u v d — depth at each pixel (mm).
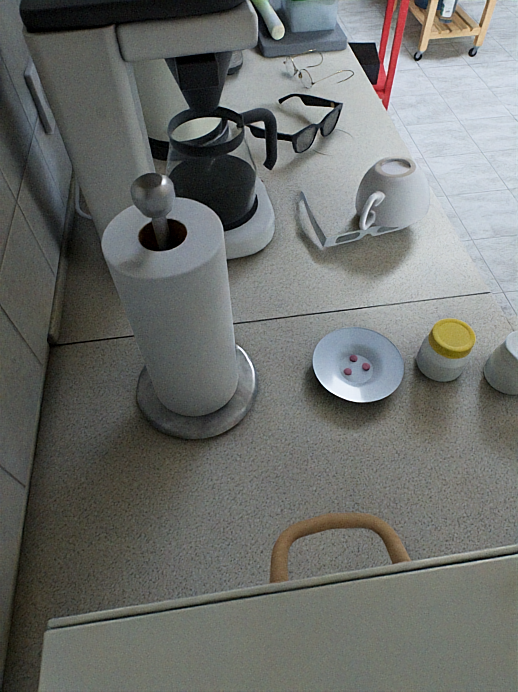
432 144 2456
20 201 570
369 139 888
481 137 2486
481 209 2150
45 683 271
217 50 473
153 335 424
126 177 560
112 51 454
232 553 470
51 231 667
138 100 616
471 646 277
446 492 501
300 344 616
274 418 555
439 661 274
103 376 593
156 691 268
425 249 715
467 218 2116
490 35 3190
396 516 488
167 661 276
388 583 298
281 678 270
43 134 685
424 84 2820
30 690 408
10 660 421
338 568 460
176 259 373
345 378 579
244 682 269
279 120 932
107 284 684
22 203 576
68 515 494
